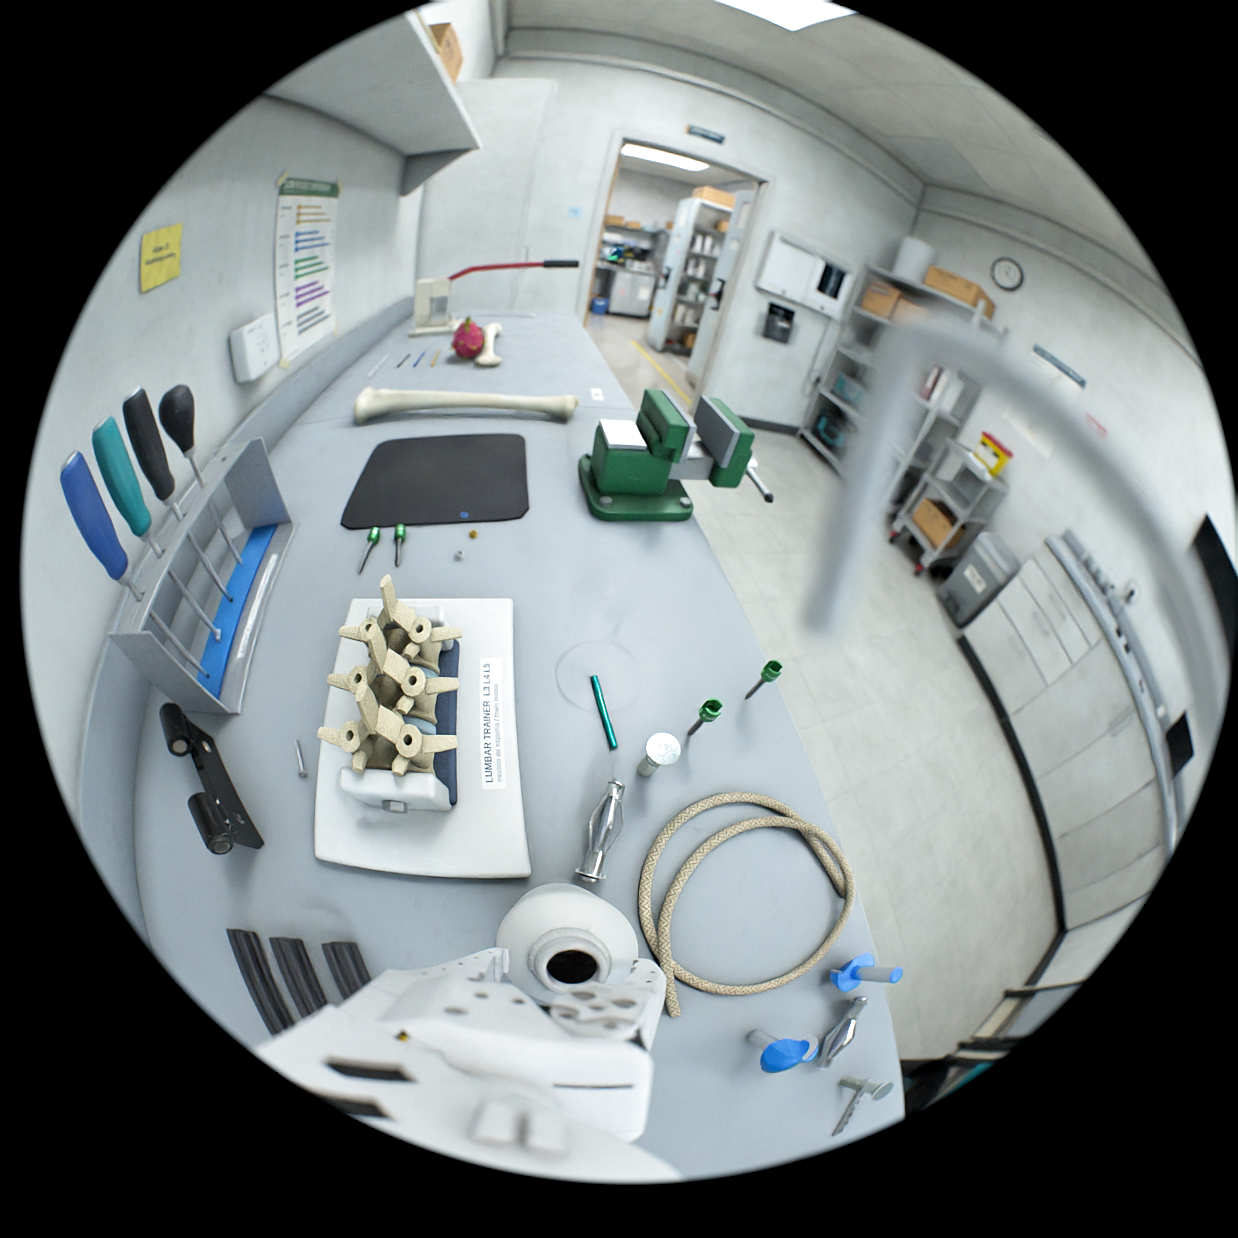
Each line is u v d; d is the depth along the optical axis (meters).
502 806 0.208
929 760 1.248
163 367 0.137
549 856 0.203
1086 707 0.840
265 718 0.200
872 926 0.754
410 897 0.158
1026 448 1.470
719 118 1.095
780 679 1.440
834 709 1.379
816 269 1.999
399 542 0.345
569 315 1.237
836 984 0.130
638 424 0.443
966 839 0.966
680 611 0.365
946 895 0.792
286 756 0.189
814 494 2.549
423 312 0.855
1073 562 1.064
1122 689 0.627
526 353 0.817
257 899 0.103
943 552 2.024
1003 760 1.256
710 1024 0.123
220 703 0.173
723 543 1.940
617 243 5.056
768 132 1.162
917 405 2.307
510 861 0.185
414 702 0.197
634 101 0.976
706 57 0.639
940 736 1.340
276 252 0.260
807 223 1.752
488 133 0.650
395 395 0.496
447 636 0.224
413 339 0.848
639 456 0.411
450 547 0.363
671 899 0.188
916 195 1.381
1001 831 0.966
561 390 0.675
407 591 0.318
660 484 0.446
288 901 0.116
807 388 2.905
